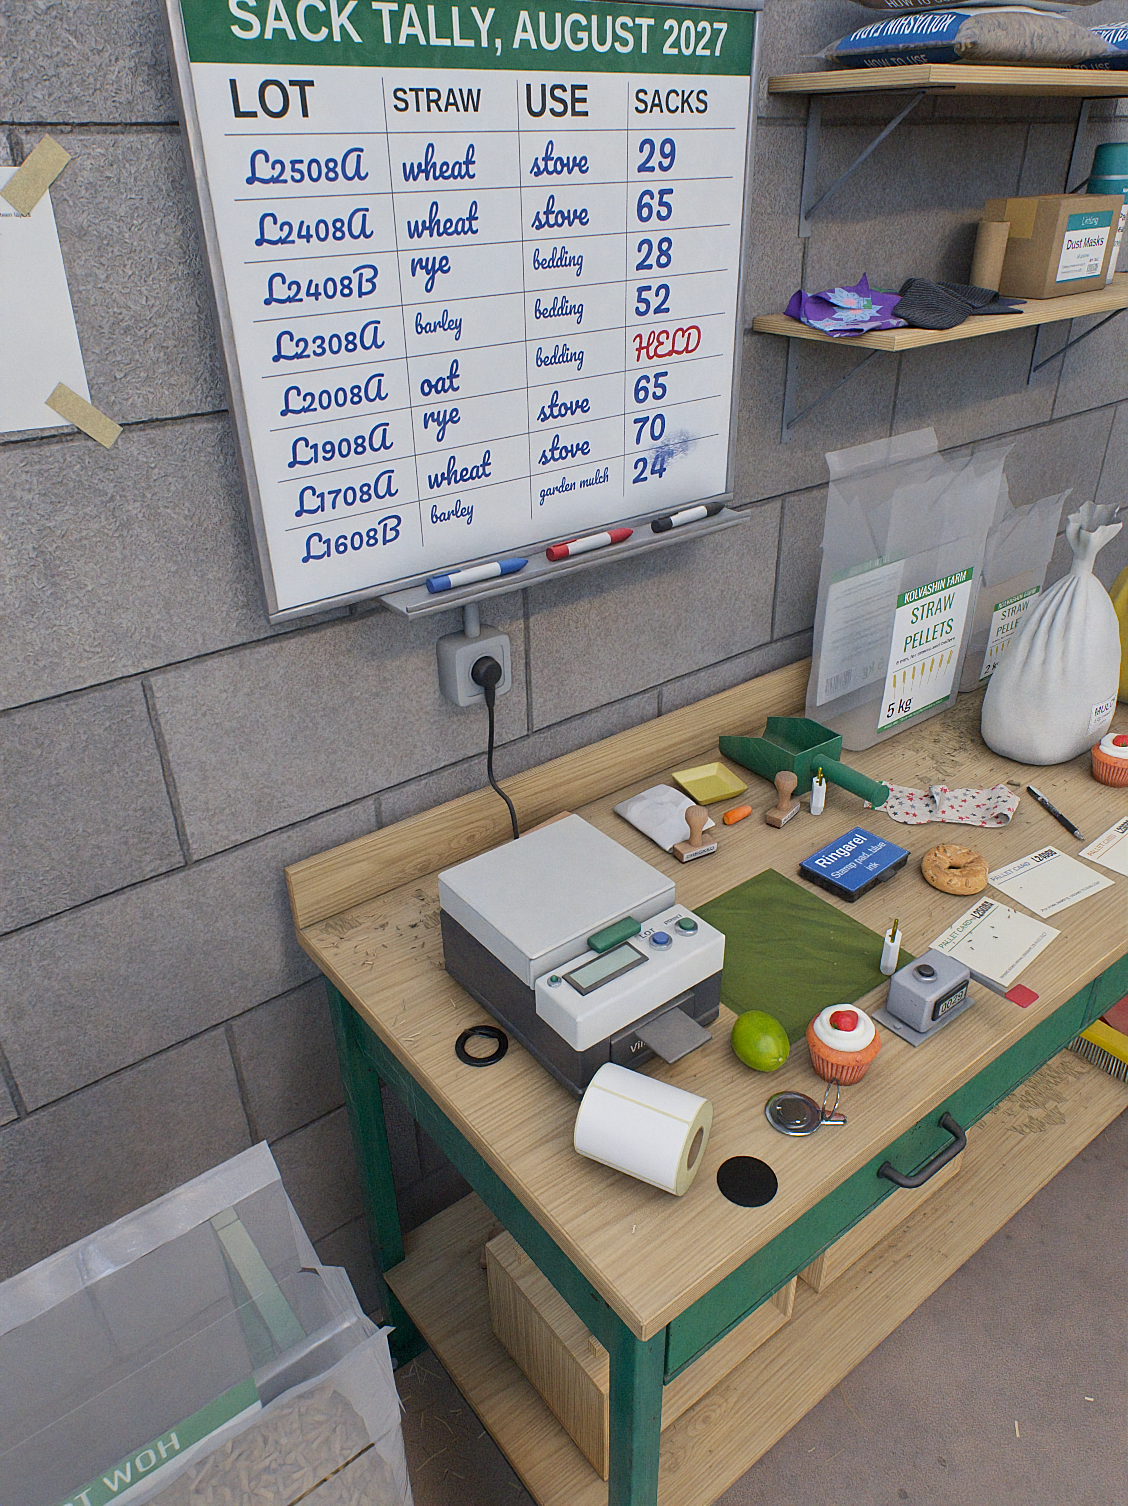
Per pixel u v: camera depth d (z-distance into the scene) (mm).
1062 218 1505
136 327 990
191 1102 1391
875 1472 1583
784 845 1472
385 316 1085
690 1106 965
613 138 1166
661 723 1604
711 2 1171
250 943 1349
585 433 1301
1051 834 1484
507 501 1268
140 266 972
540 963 1067
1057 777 1615
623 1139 961
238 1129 1461
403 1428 1650
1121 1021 2075
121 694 1118
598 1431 1335
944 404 1808
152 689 1137
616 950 1091
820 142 1413
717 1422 1442
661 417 1366
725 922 1328
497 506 1262
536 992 1067
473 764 1465
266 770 1264
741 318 1379
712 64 1207
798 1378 1491
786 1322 1562
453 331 1138
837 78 1246
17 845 1113
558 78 1099
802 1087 1096
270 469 1073
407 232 1065
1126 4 1691
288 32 929
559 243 1176
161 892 1241
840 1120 1054
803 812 1544
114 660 1100
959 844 1467
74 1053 1254
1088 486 2230
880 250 1564
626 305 1264
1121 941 1286
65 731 1097
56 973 1198
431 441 1174
